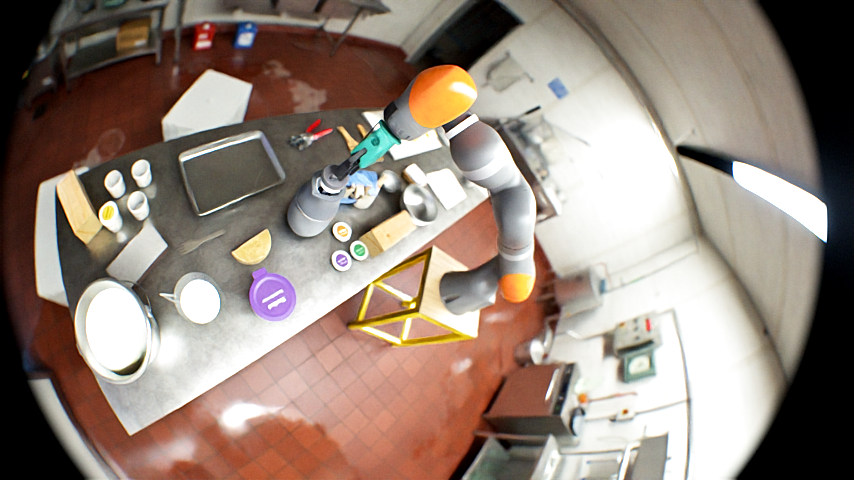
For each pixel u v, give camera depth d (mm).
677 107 1428
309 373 1306
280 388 1151
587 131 2932
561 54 2692
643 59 1539
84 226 267
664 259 2482
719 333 918
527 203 655
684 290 1747
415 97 484
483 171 585
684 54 778
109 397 189
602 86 2527
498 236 820
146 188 490
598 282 2938
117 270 340
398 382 1631
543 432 1462
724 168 878
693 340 1178
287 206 817
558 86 2935
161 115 1198
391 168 1237
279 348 1270
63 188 208
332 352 1465
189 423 690
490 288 1098
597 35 2221
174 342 415
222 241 625
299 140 937
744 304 779
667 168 2284
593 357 2193
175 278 487
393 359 1701
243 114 1593
